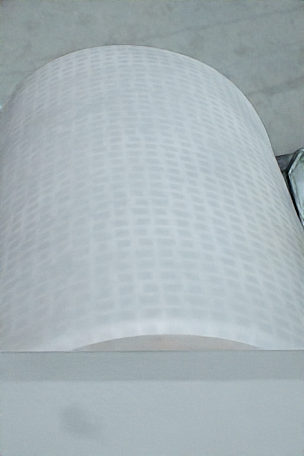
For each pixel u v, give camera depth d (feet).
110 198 0.331
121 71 0.439
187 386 0.187
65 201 0.338
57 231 0.322
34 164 0.380
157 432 0.174
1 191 0.383
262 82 1.114
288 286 0.309
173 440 0.172
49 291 0.293
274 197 0.377
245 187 0.363
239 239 0.320
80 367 0.196
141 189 0.335
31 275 0.307
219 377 0.191
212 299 0.280
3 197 0.375
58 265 0.304
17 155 0.401
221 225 0.324
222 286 0.288
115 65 0.447
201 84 0.443
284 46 1.132
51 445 0.170
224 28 1.113
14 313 0.293
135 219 0.317
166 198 0.331
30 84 0.466
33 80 0.469
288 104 1.118
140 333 0.268
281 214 0.366
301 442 0.172
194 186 0.344
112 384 0.188
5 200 0.371
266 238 0.333
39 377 0.191
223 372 0.194
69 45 1.051
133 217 0.318
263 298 0.291
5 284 0.313
